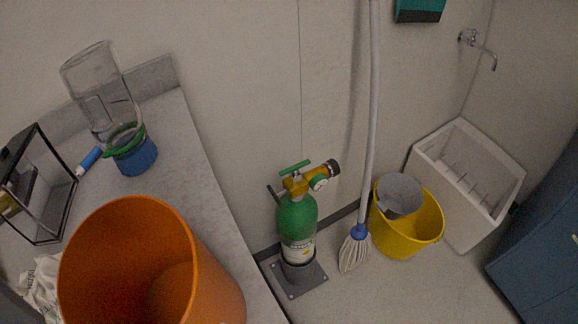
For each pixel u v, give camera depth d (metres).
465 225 0.856
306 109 0.584
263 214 0.797
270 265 1.015
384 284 0.907
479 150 1.053
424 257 0.965
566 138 0.566
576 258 0.292
